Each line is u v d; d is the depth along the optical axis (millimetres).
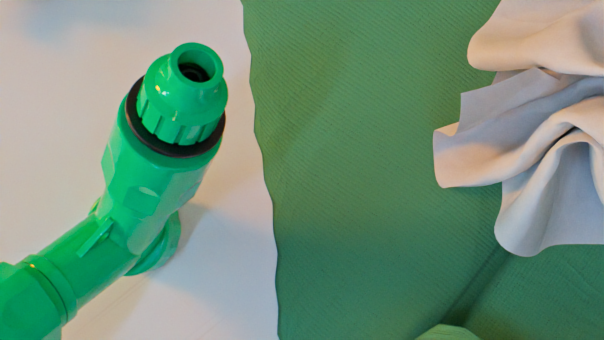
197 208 467
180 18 470
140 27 469
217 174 467
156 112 369
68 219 466
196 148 383
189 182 395
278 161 466
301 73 468
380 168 466
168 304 465
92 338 464
